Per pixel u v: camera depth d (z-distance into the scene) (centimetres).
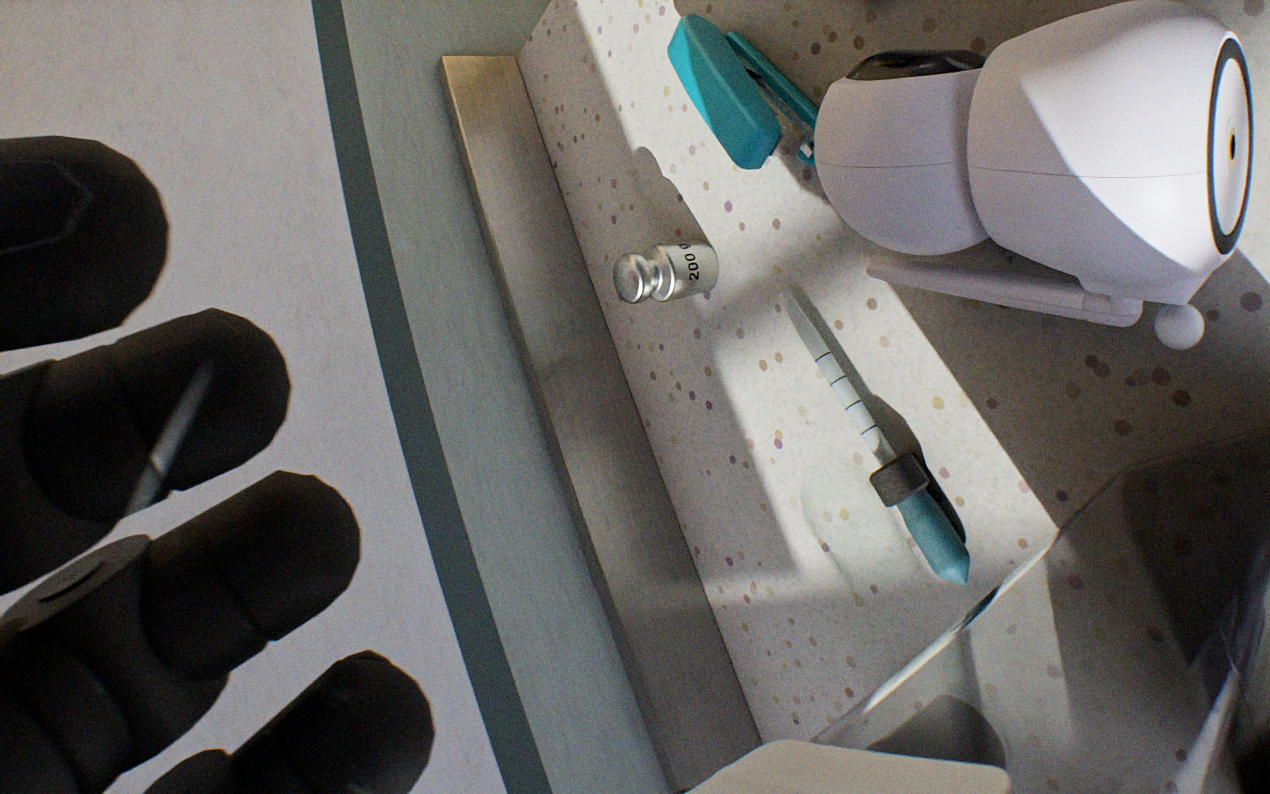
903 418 27.3
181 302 33.6
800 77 30.7
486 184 45.3
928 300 26.2
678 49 31.9
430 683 30.4
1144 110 13.5
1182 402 18.8
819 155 21.9
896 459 26.0
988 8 23.3
